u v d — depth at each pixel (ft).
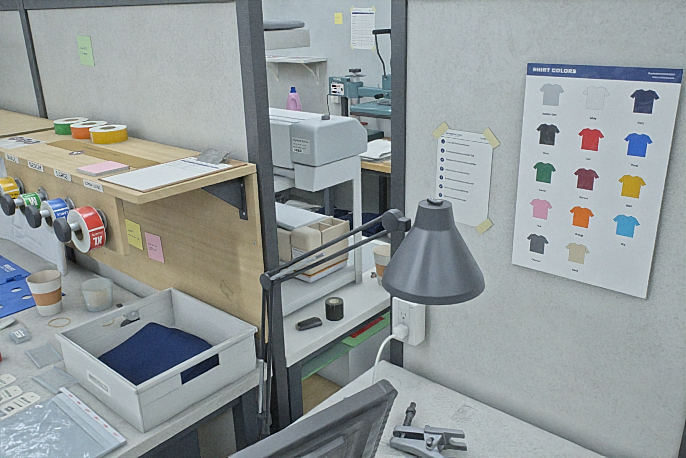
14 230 6.816
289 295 5.476
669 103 3.413
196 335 5.094
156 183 3.698
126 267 5.827
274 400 4.831
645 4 3.393
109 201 3.782
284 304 5.311
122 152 4.596
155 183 3.698
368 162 12.053
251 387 4.547
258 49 3.911
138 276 5.711
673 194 3.570
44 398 4.339
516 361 4.640
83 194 4.004
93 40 5.208
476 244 4.587
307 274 5.634
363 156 12.122
